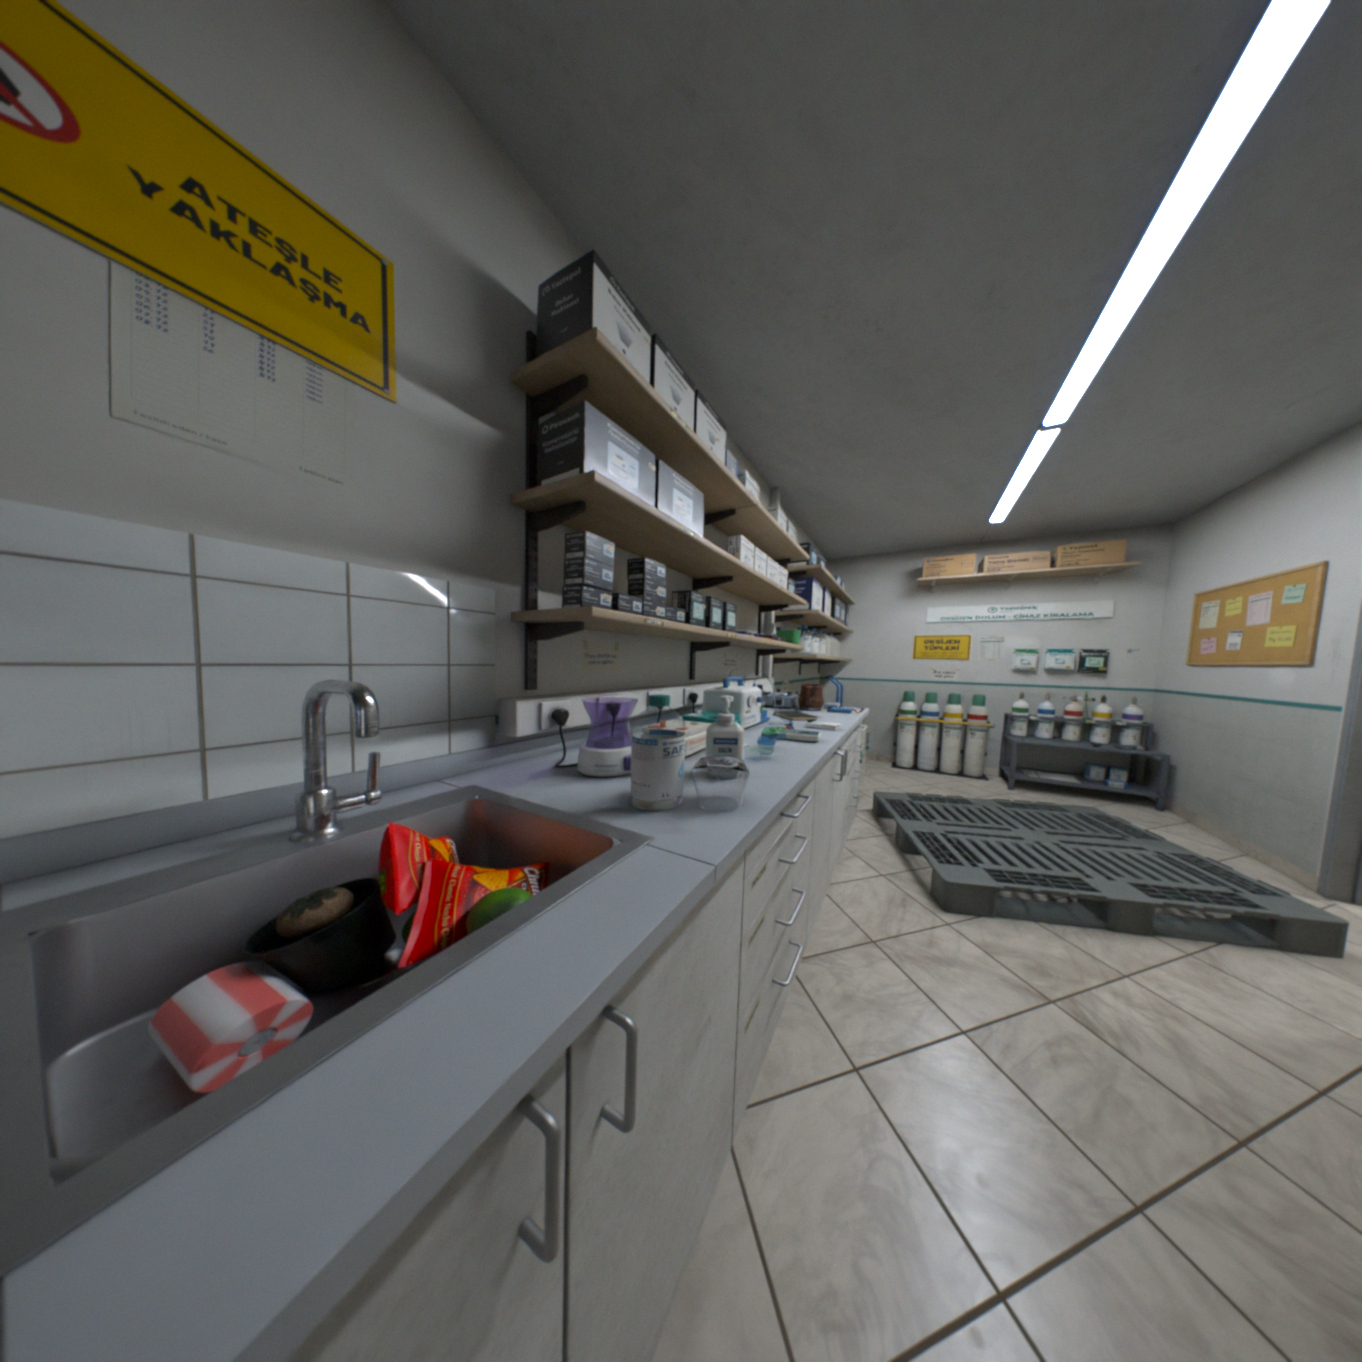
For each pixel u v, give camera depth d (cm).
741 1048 66.3
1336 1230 62.1
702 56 65.1
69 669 41.2
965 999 103.8
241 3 48.3
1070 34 62.1
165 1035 31.6
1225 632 212.5
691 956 47.2
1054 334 117.9
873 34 62.5
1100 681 285.8
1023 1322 52.7
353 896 43.3
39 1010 31.3
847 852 183.7
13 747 38.9
